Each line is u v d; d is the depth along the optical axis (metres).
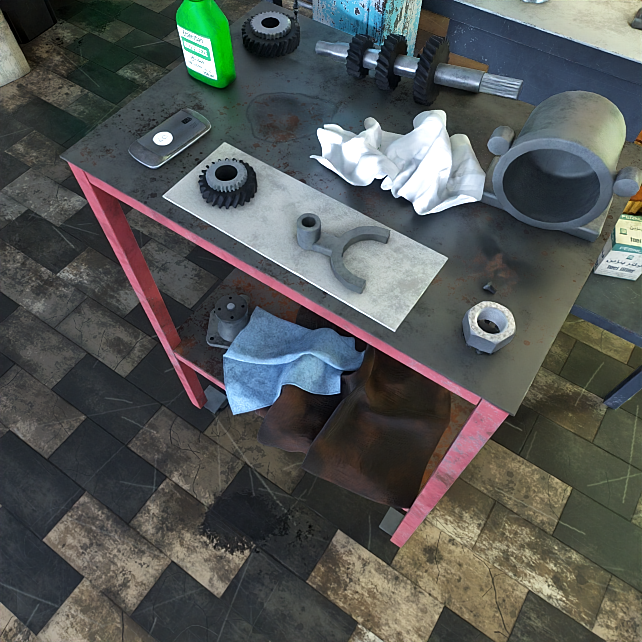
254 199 0.681
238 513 1.405
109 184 0.699
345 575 1.331
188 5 0.711
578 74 0.965
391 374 1.131
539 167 0.669
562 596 1.309
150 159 0.704
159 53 2.409
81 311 1.722
